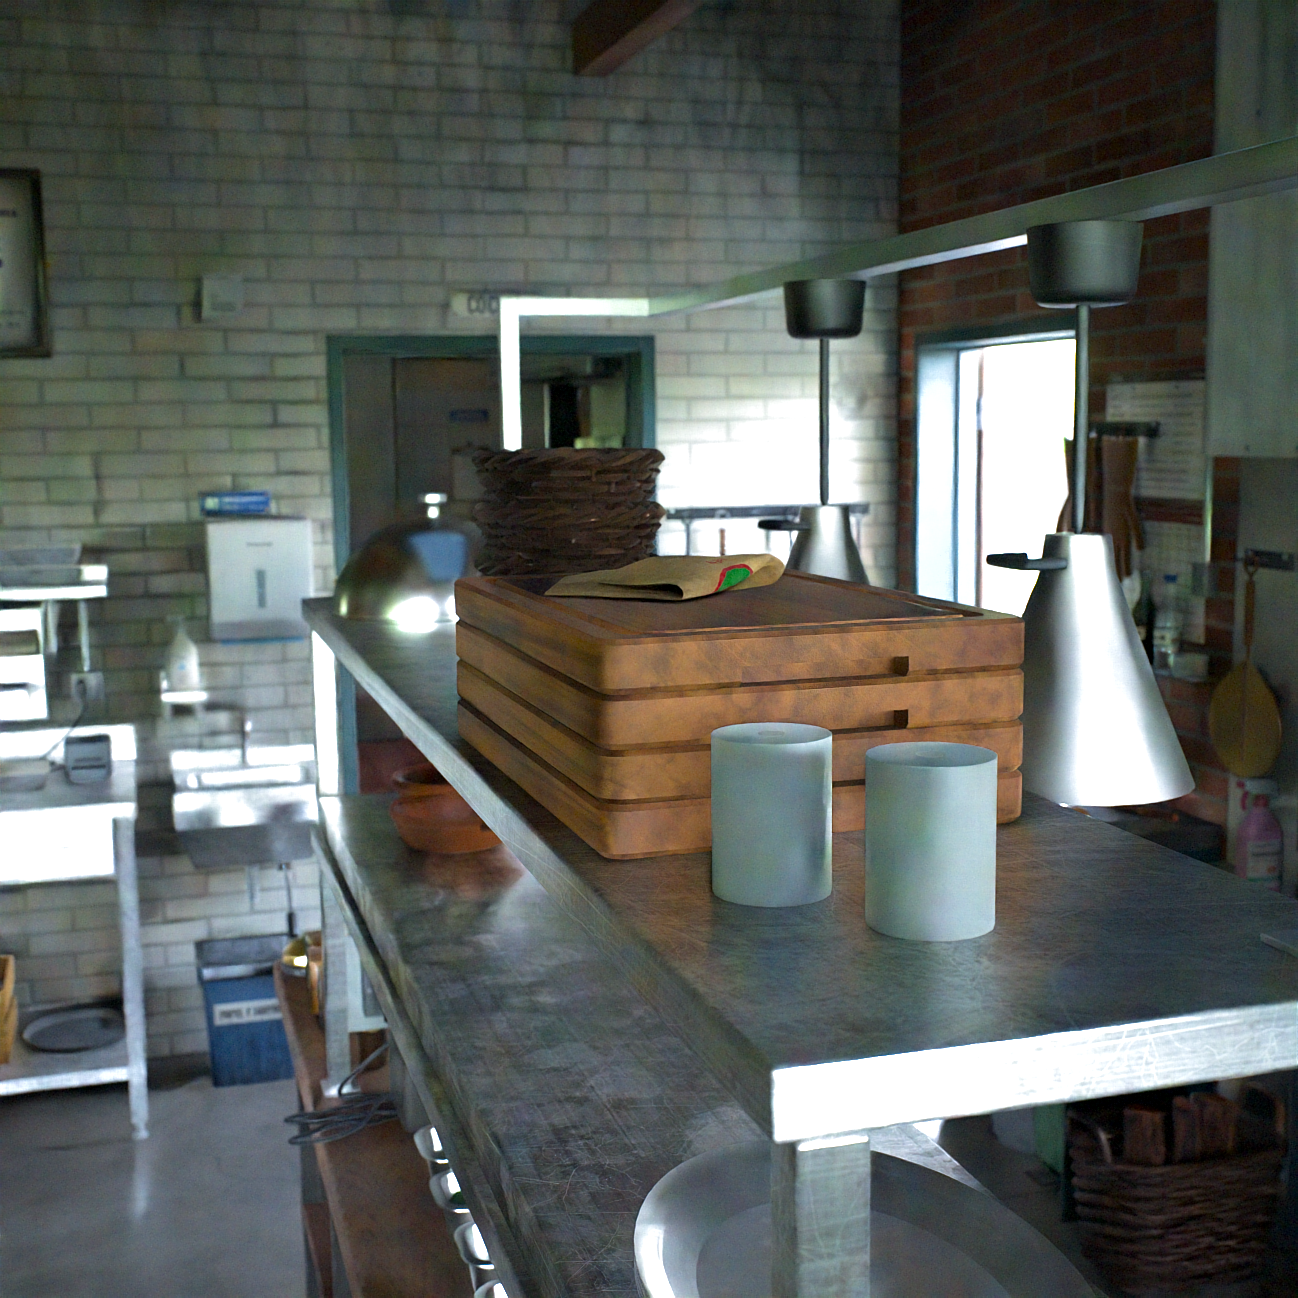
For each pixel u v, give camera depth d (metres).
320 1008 2.631
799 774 0.808
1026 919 0.789
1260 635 3.679
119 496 4.712
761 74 5.096
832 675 0.947
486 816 1.109
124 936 4.298
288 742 4.935
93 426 4.668
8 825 4.159
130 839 4.273
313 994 2.686
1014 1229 0.995
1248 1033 0.670
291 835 4.666
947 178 4.959
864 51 5.180
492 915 1.755
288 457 4.831
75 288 4.610
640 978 0.773
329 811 2.239
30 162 4.540
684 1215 1.031
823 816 0.821
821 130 5.174
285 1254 3.756
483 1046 1.386
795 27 5.107
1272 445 3.494
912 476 5.282
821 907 0.813
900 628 0.937
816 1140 0.622
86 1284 3.638
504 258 4.942
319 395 4.837
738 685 0.913
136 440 4.708
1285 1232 3.705
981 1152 4.229
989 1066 0.638
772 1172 0.645
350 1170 2.127
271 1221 3.914
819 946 0.753
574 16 4.911
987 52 4.693
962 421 5.252
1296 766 3.588
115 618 4.749
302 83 4.718
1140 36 3.996
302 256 4.776
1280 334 3.429
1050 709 1.304
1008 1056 0.639
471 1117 1.281
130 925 4.299
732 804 0.816
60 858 4.193
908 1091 0.629
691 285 5.117
